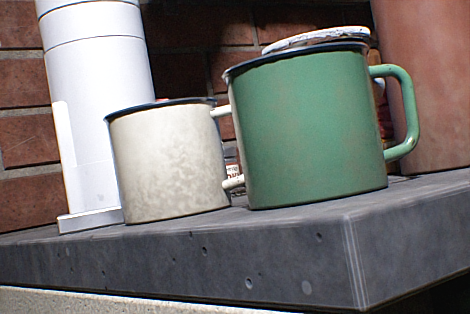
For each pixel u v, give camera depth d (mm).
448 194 281
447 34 422
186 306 342
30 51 826
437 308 302
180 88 952
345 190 333
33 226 796
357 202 285
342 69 338
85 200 532
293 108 334
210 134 456
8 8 813
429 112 426
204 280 324
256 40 1060
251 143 350
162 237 353
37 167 811
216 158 458
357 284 242
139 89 548
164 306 360
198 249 325
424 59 426
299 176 334
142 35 570
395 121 454
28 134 806
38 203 803
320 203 325
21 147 798
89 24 532
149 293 373
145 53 569
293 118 334
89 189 530
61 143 533
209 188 448
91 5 533
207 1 1009
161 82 933
